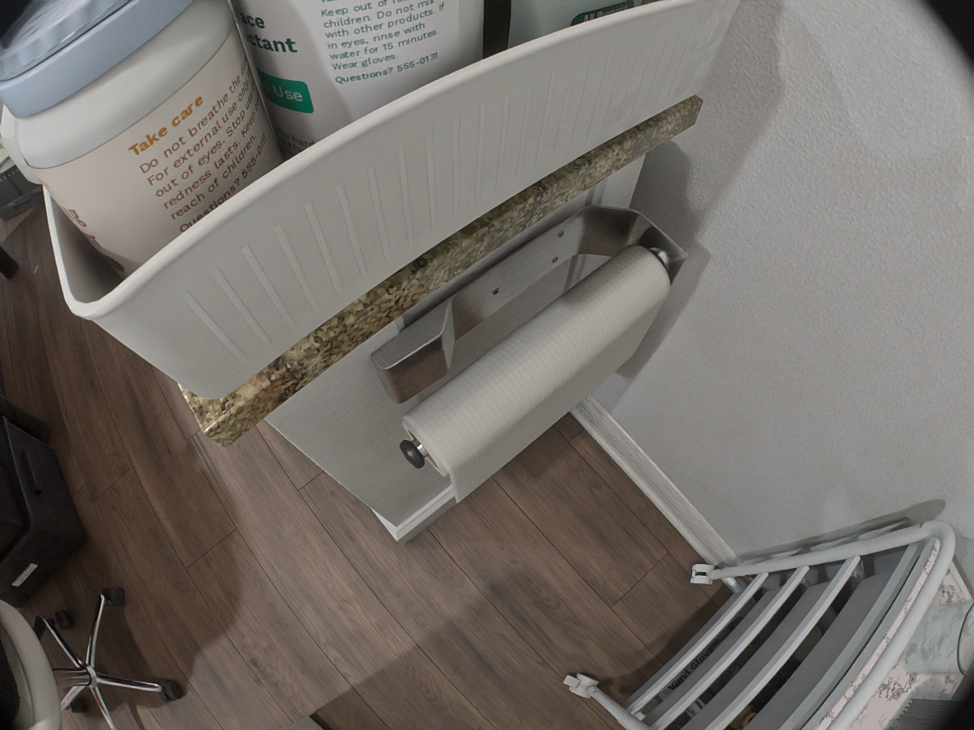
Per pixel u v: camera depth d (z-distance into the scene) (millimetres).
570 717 972
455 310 473
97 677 852
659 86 219
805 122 364
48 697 549
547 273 553
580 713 975
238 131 124
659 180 584
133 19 73
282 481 1177
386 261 193
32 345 1323
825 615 599
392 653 1033
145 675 968
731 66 389
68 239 124
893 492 512
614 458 1192
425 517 1051
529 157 201
